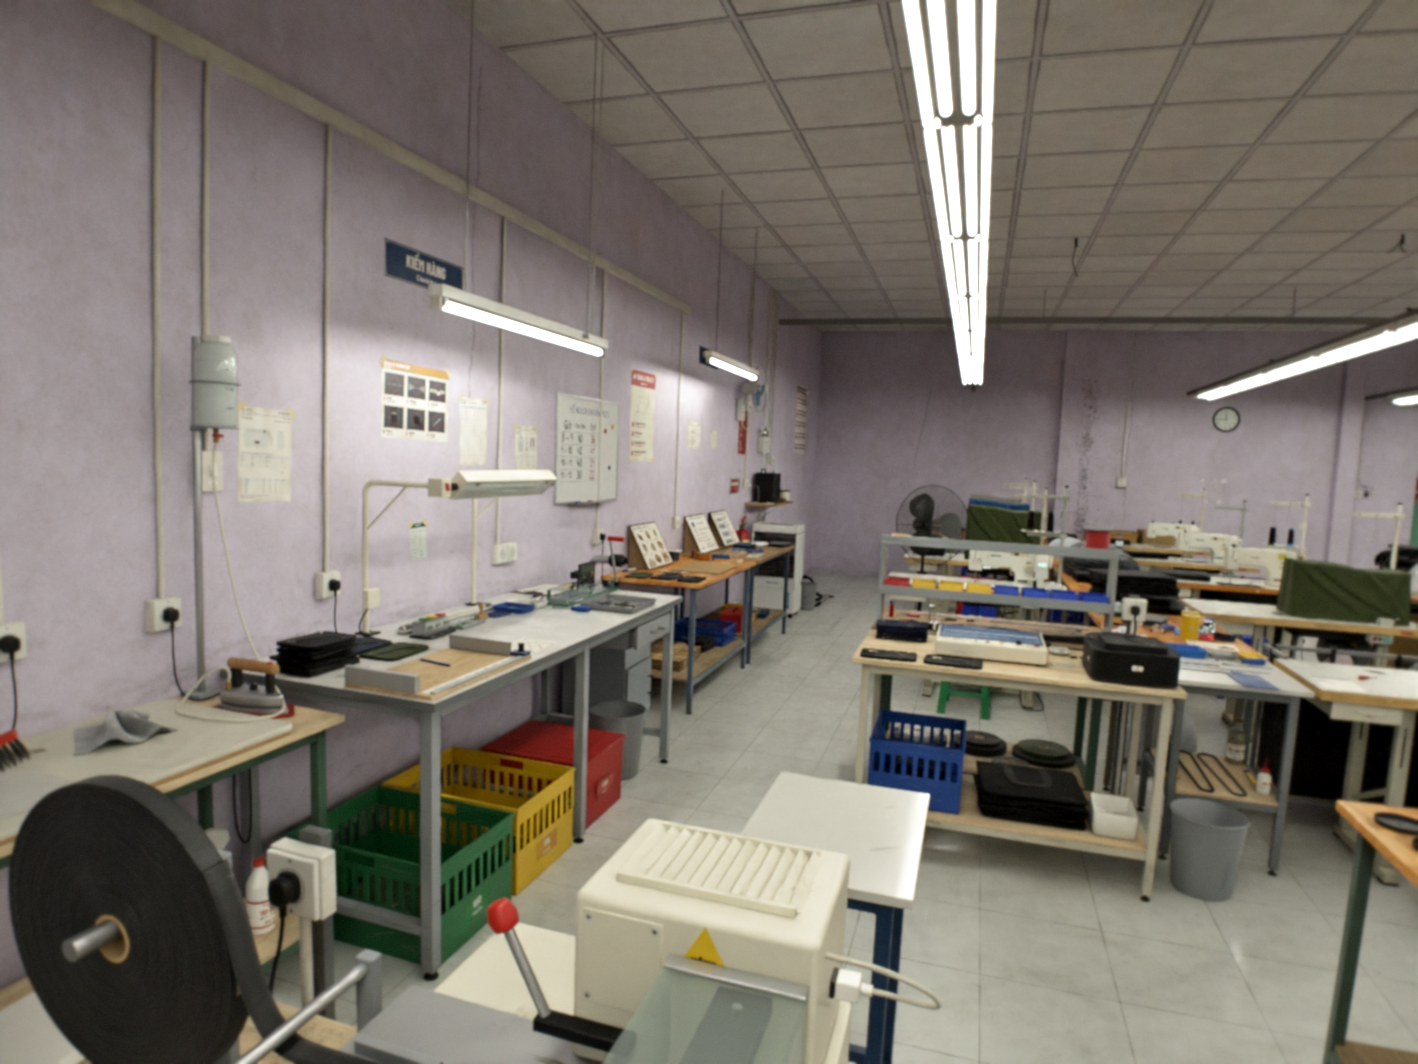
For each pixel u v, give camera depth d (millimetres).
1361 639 4647
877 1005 1477
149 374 2200
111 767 1745
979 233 3311
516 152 3835
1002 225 6013
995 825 3097
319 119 2681
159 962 704
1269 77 3545
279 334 2612
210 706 2261
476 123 3522
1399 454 9299
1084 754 4498
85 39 1959
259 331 2537
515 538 4075
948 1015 2293
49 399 1956
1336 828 3523
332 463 2874
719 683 5668
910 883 1463
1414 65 3338
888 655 3177
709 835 771
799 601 8271
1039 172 4895
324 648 2464
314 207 2707
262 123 2482
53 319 1950
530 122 3930
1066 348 10248
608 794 3555
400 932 2438
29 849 749
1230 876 2939
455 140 3394
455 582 3621
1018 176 4971
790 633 7409
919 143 4547
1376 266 6509
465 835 2879
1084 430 10348
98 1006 736
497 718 4024
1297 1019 2294
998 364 10606
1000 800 3158
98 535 2096
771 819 1708
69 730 1949
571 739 3574
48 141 1901
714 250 6686
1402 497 9322
